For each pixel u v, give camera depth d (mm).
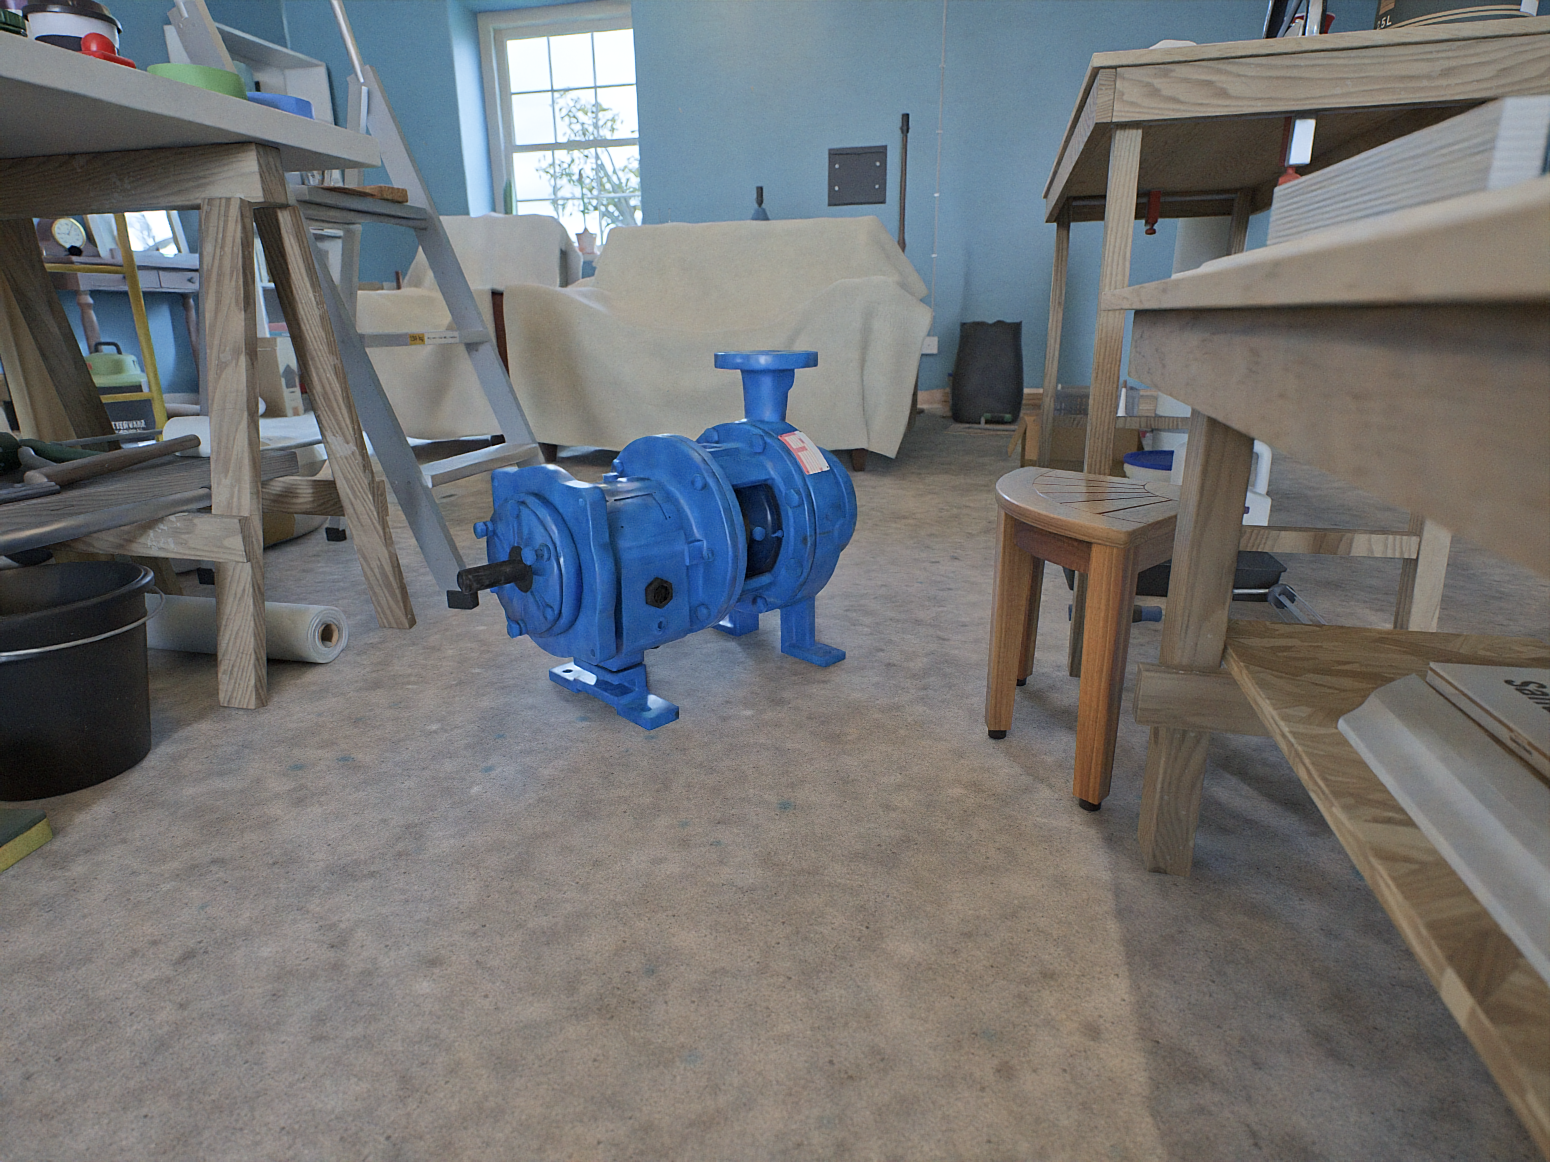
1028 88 4392
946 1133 560
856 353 2722
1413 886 432
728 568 1124
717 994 676
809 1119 570
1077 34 4277
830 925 751
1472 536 235
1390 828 480
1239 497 705
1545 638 1383
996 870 823
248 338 1128
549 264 3561
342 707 1188
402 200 1690
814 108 4657
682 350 2897
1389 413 288
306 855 859
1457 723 561
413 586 1725
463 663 1334
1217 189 2156
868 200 4708
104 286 4086
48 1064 621
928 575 1755
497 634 1456
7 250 1317
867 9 4465
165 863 850
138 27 4367
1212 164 1787
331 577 1792
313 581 1766
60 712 944
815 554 1236
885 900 782
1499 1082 340
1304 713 618
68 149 1152
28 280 1333
